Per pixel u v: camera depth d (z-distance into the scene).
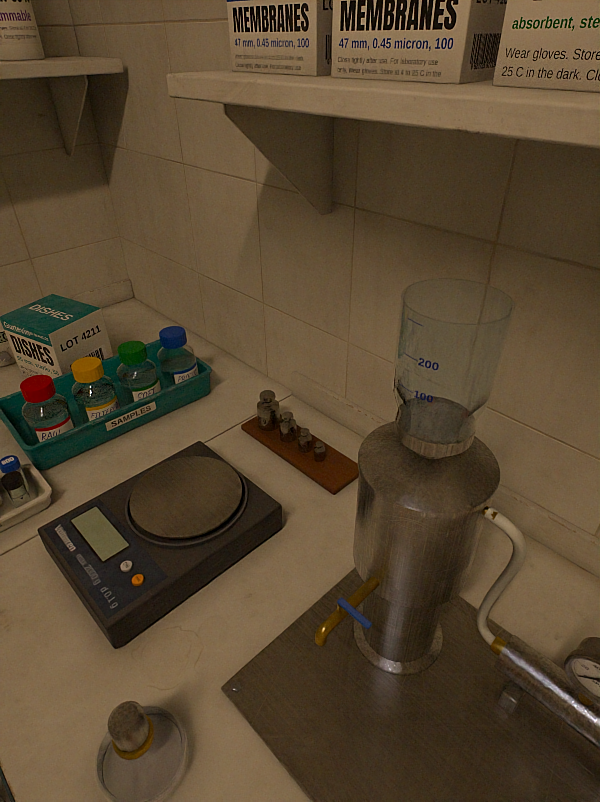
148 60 0.882
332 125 0.656
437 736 0.491
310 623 0.587
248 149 0.793
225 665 0.555
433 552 0.410
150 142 0.982
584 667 0.433
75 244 1.185
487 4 0.382
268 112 0.583
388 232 0.667
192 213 0.979
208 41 0.760
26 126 1.023
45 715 0.516
